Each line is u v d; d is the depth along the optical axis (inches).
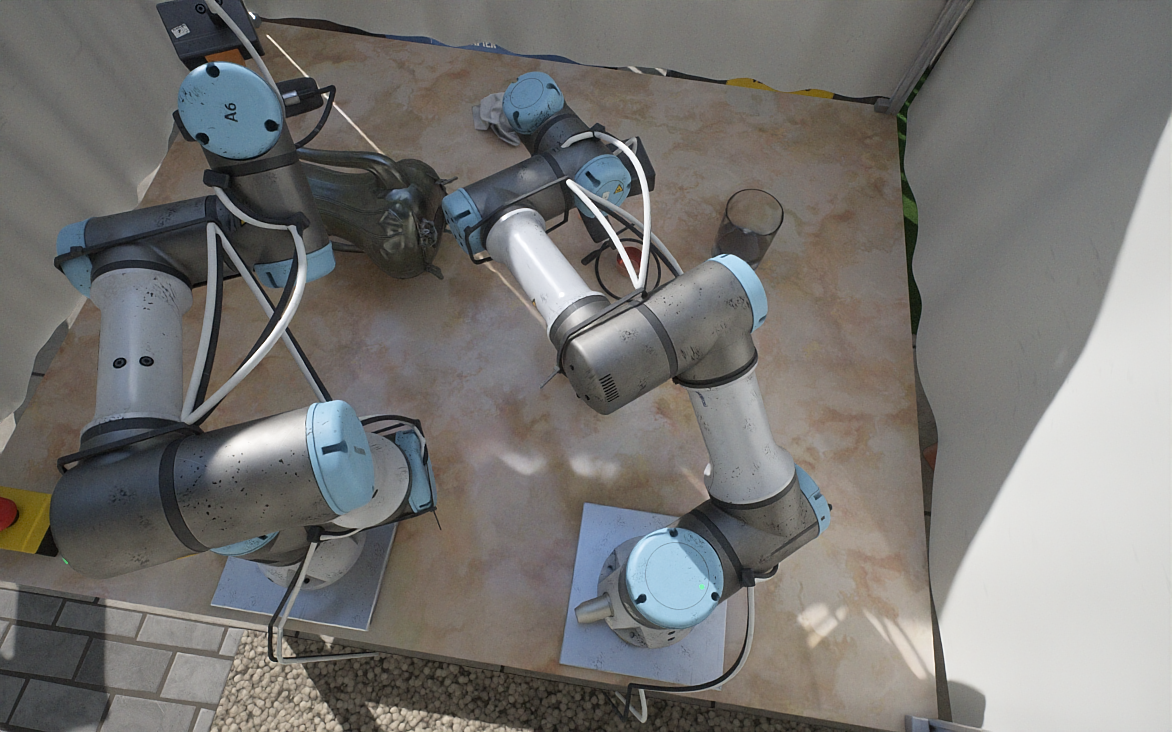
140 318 16.98
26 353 33.32
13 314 32.06
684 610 21.74
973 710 26.84
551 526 31.11
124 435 15.10
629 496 31.85
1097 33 25.37
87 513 14.01
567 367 19.80
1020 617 24.66
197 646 57.90
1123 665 20.06
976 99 34.21
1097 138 24.84
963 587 28.11
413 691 56.90
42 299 33.21
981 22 34.45
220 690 56.49
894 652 29.26
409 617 29.21
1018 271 27.63
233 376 15.29
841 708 28.24
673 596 21.91
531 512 31.36
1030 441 25.63
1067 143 26.59
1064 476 23.32
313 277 19.58
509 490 31.78
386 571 30.00
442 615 29.29
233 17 20.83
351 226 31.62
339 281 36.42
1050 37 28.98
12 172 30.48
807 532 23.95
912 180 40.35
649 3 39.84
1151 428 20.01
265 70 21.05
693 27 40.87
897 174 41.05
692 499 31.89
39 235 32.69
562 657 28.35
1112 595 20.64
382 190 30.33
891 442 33.48
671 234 38.53
